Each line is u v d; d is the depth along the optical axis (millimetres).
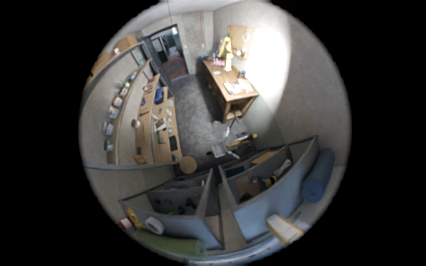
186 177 1333
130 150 560
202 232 143
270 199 201
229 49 865
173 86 2308
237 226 265
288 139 707
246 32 463
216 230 262
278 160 644
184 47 1404
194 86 2253
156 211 410
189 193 555
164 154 1063
